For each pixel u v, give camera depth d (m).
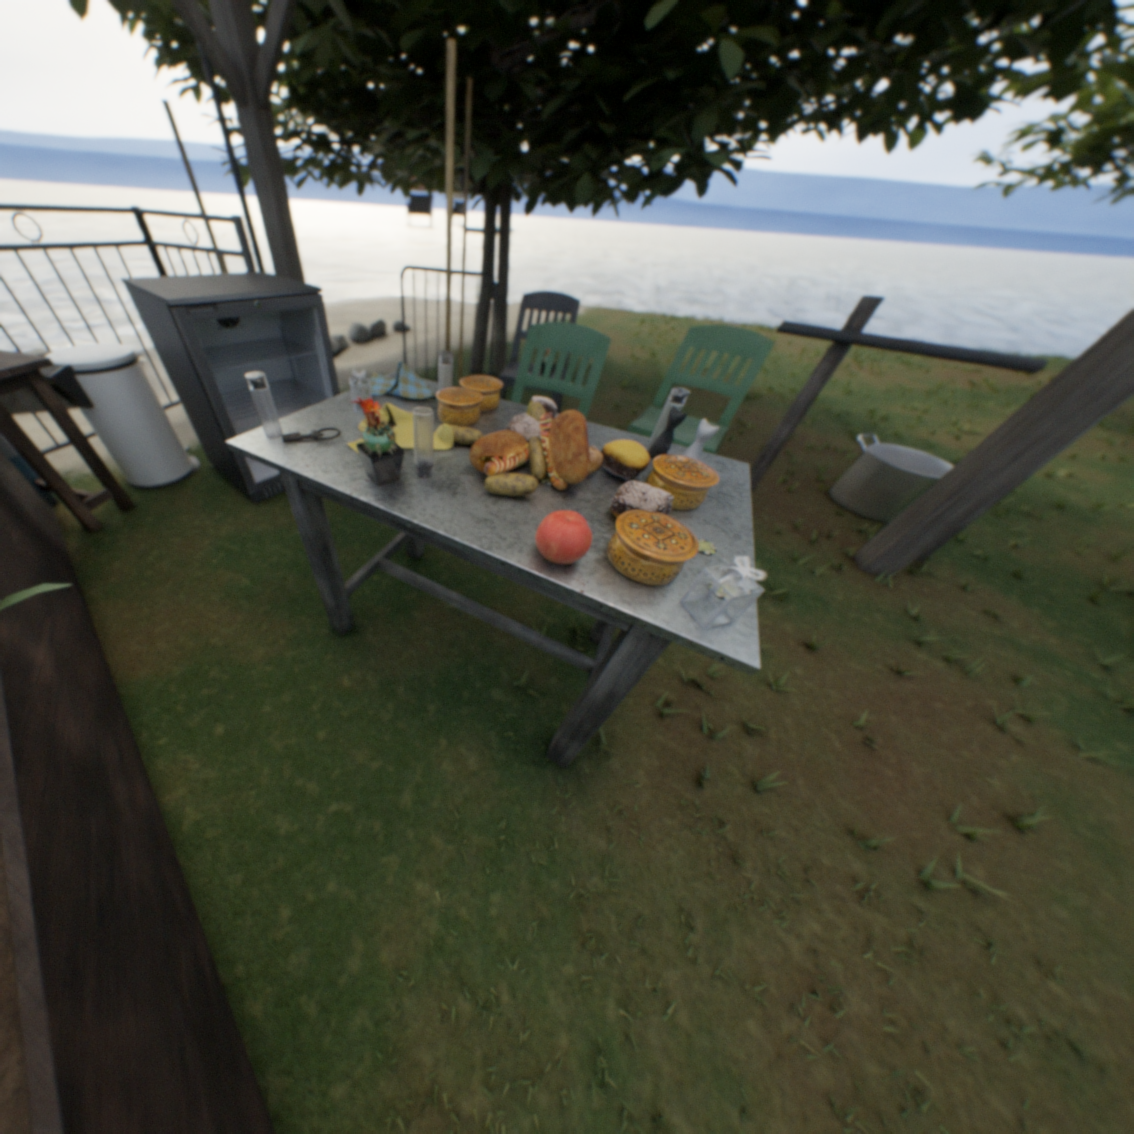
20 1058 0.397
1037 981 0.760
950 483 1.398
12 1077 0.387
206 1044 0.571
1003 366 1.363
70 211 1.703
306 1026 0.672
